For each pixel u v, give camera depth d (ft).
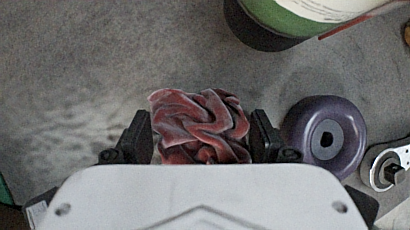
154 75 0.537
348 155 0.494
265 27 0.369
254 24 0.391
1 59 0.507
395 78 0.574
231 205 0.208
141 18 0.528
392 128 0.581
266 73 0.551
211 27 0.538
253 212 0.201
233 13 0.433
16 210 0.496
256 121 0.445
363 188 0.584
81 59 0.524
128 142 0.365
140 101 0.538
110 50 0.527
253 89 0.551
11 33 0.505
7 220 0.445
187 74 0.541
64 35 0.517
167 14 0.531
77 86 0.527
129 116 0.538
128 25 0.527
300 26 0.317
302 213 0.199
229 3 0.432
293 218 0.194
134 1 0.524
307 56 0.555
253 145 0.470
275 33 0.375
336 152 0.522
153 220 0.190
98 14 0.520
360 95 0.569
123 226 0.182
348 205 0.207
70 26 0.517
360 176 0.581
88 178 0.234
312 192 0.223
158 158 0.543
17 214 0.480
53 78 0.521
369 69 0.567
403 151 0.520
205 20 0.537
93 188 0.221
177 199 0.213
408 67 0.576
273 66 0.551
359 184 0.582
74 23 0.518
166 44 0.535
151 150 0.492
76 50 0.522
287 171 0.252
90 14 0.519
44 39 0.514
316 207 0.205
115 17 0.524
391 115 0.579
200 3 0.534
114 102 0.534
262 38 0.433
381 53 0.568
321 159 0.520
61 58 0.520
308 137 0.473
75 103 0.528
